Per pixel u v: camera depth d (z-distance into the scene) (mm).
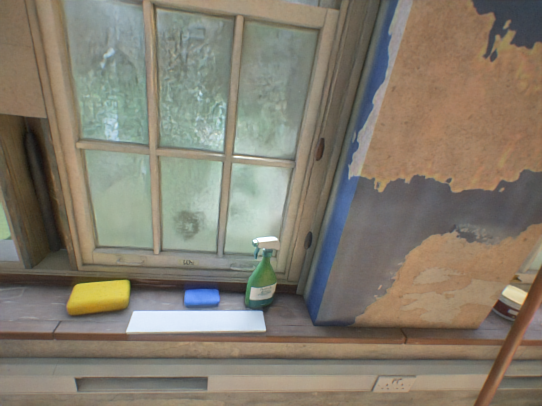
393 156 642
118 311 836
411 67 559
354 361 960
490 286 860
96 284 862
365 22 635
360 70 678
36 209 872
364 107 658
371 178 662
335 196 786
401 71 561
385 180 668
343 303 843
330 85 704
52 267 895
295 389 938
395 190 682
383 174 660
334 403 1085
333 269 780
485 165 671
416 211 714
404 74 564
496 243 784
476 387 1022
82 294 818
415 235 749
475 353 1011
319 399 1065
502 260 815
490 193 708
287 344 907
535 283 697
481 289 863
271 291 902
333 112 732
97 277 905
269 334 823
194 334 793
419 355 990
